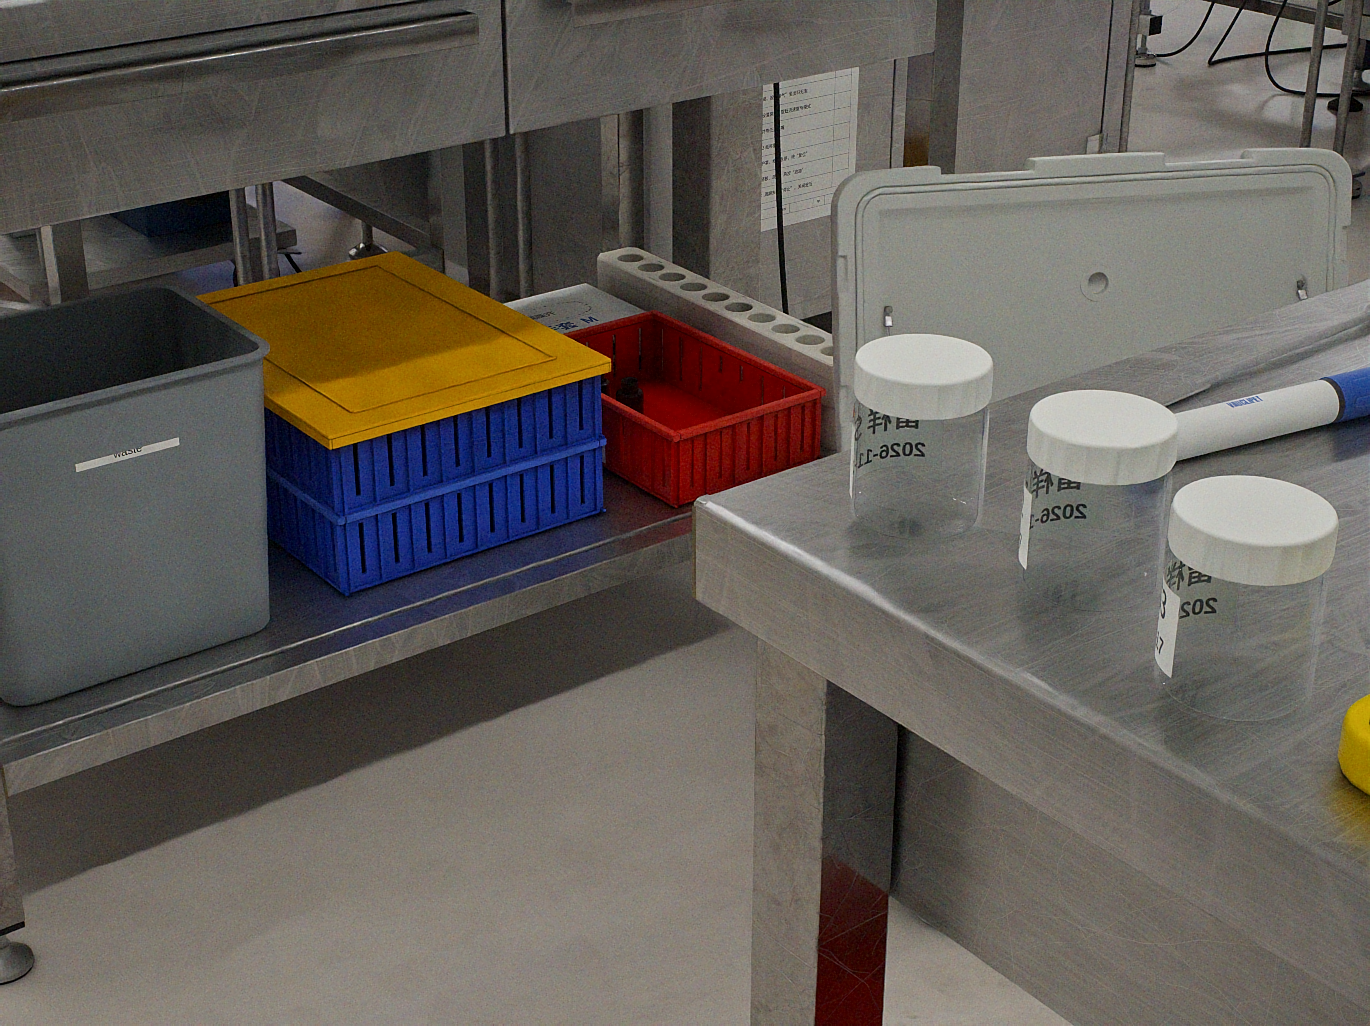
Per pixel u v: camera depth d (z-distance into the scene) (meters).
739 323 2.303
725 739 2.088
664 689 2.177
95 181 1.544
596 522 2.078
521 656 2.239
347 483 1.895
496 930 1.809
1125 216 1.950
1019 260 1.942
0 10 1.450
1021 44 2.958
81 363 1.886
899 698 0.666
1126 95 3.312
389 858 1.905
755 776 0.775
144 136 1.555
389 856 1.908
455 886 1.866
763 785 0.773
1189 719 0.598
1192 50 4.723
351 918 1.824
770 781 0.768
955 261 1.931
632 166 2.528
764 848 0.783
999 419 0.794
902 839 0.780
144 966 1.764
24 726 1.731
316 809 1.976
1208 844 0.572
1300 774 0.572
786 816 0.766
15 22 1.459
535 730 2.104
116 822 1.957
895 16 1.974
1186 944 0.672
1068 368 1.975
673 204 2.573
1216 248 1.973
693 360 2.337
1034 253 1.943
